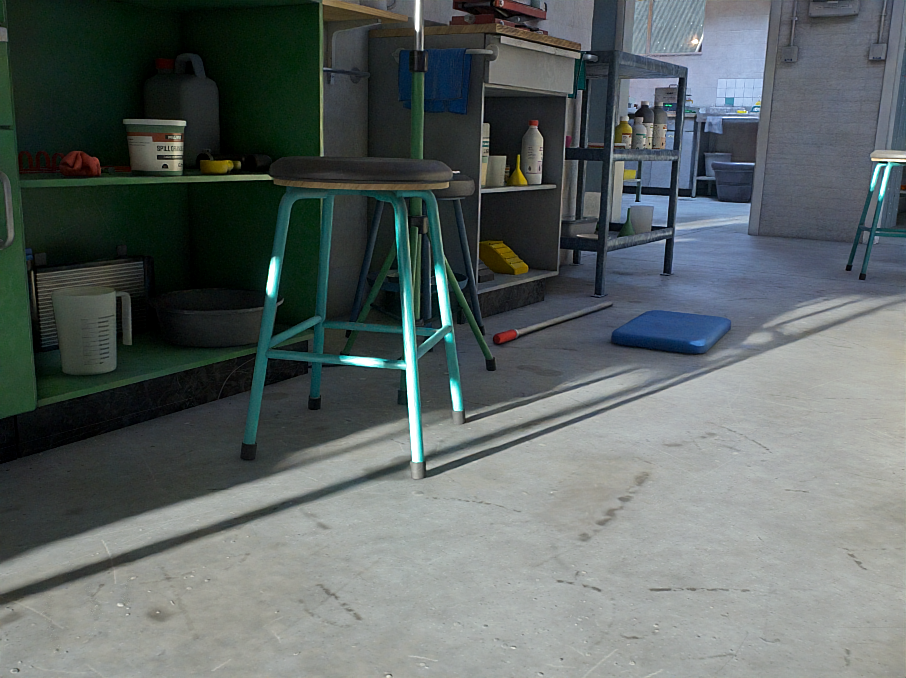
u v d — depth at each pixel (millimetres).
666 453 1653
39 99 1886
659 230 3739
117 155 2064
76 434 1626
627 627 1055
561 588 1143
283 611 1069
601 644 1018
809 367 2333
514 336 2539
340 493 1427
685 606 1107
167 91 2022
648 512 1386
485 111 3194
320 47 1944
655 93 9958
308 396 1951
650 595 1131
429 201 1651
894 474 1578
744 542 1290
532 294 3122
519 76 2694
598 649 1008
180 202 2235
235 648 990
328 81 2630
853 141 5395
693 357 2408
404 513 1358
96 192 2032
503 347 2463
